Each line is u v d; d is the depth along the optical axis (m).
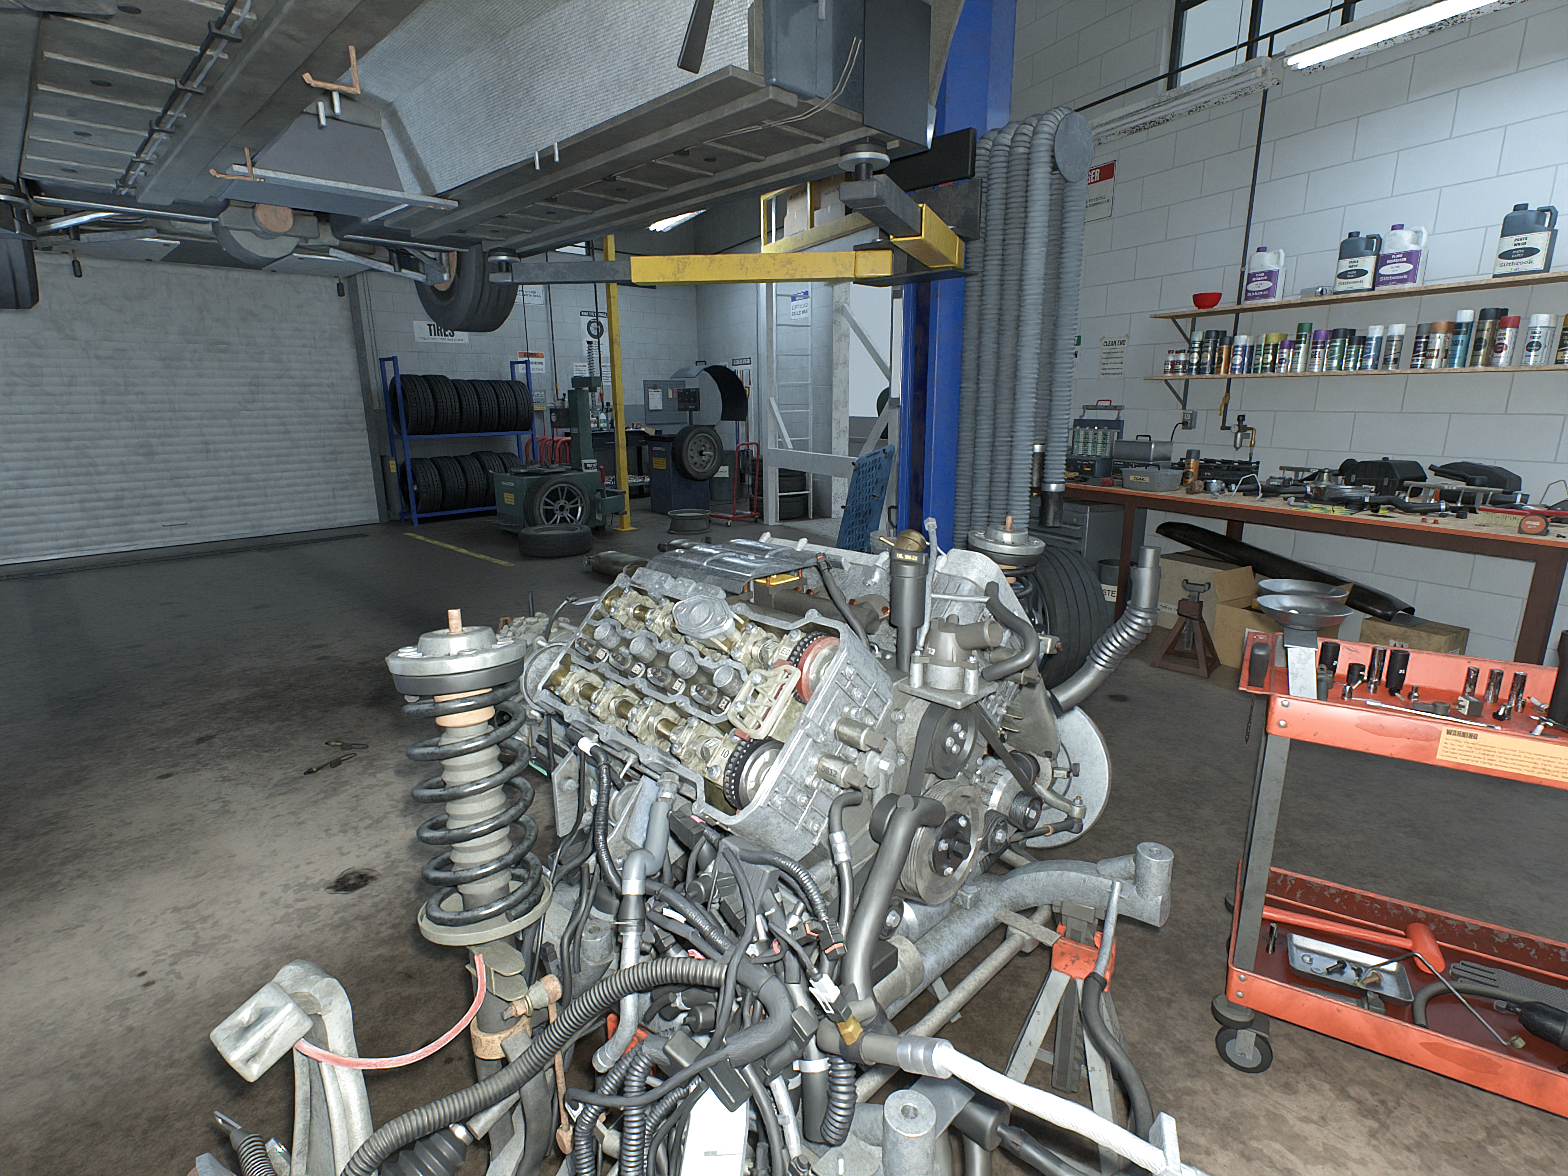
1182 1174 0.570
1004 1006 1.741
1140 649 4.150
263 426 7.707
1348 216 3.949
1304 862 2.263
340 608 5.100
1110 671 1.083
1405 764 2.850
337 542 7.450
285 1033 0.717
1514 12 3.320
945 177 2.873
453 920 0.906
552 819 2.529
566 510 7.423
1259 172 4.295
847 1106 0.769
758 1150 0.740
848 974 0.815
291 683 3.760
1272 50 4.110
